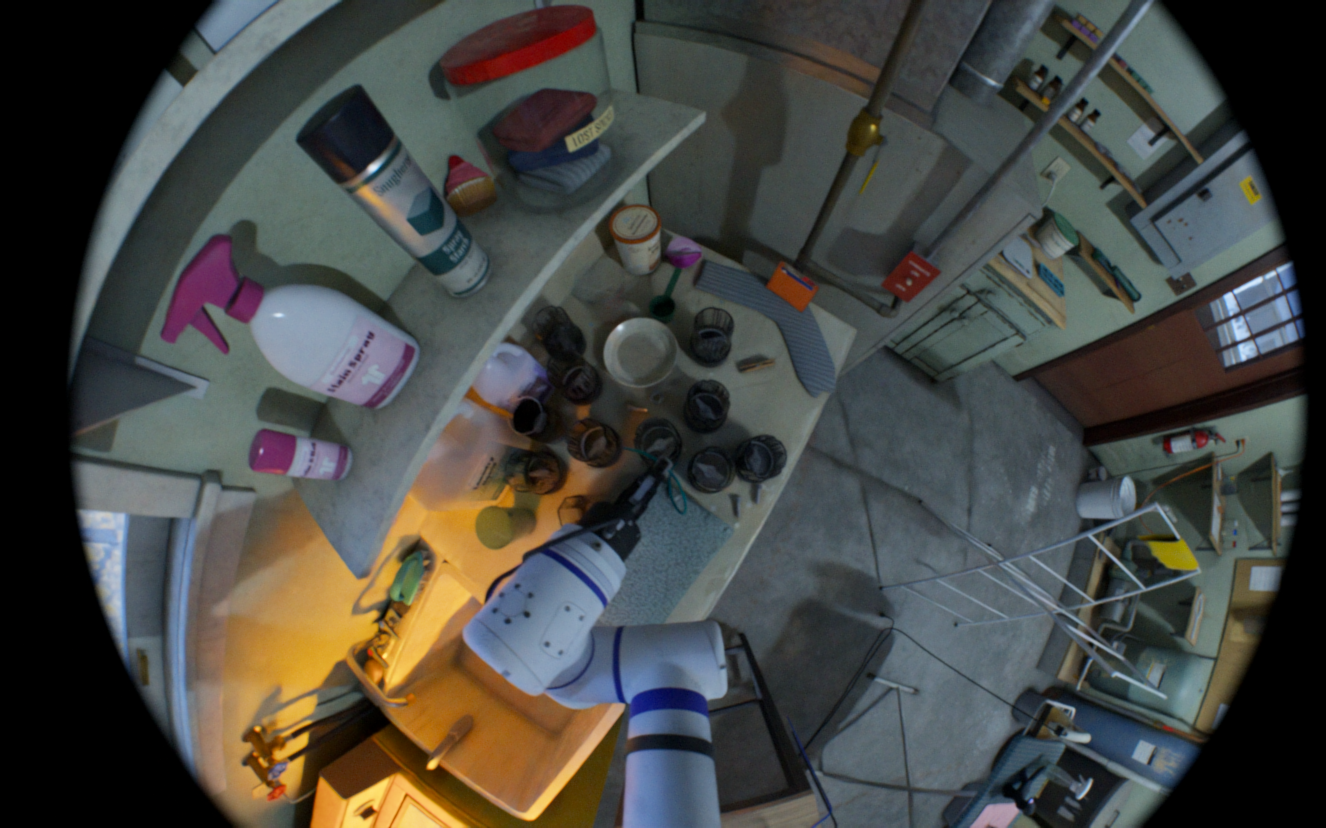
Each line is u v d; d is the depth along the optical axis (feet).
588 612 0.963
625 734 3.905
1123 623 3.141
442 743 1.625
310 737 1.067
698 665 1.020
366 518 0.904
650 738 0.749
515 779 1.767
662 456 1.643
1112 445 4.338
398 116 0.720
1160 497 3.502
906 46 0.683
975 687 3.901
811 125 1.384
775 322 2.311
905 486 4.894
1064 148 1.940
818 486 4.908
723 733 3.928
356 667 1.278
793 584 4.551
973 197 1.128
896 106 1.055
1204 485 2.367
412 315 1.098
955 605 4.361
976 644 4.139
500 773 1.747
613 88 1.505
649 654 1.053
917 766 3.528
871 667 4.164
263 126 0.346
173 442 0.380
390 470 0.951
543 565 0.983
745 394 2.184
